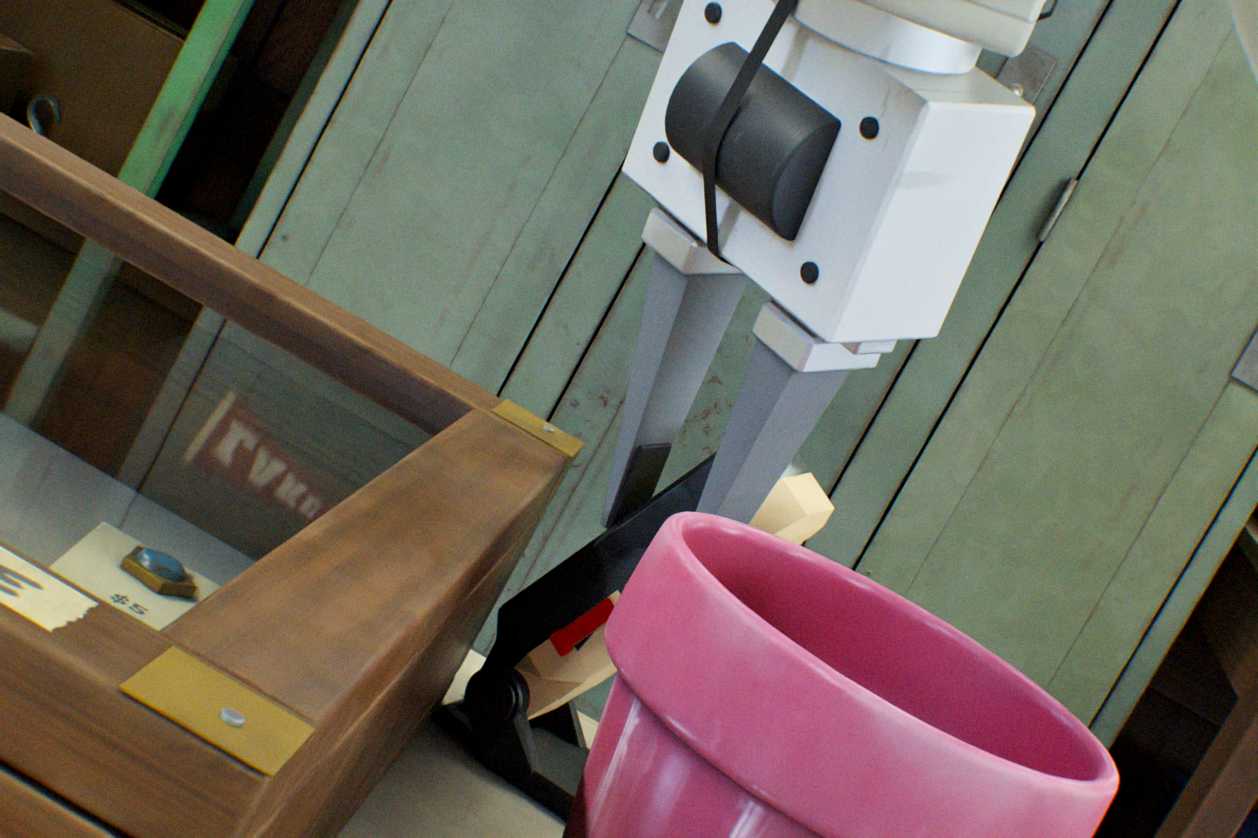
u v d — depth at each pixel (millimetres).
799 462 784
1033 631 2107
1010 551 2101
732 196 671
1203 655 2596
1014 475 2092
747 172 656
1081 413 2078
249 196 2616
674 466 2130
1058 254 2064
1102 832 2680
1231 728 2017
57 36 2482
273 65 2695
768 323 687
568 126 2105
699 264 714
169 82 2148
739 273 730
